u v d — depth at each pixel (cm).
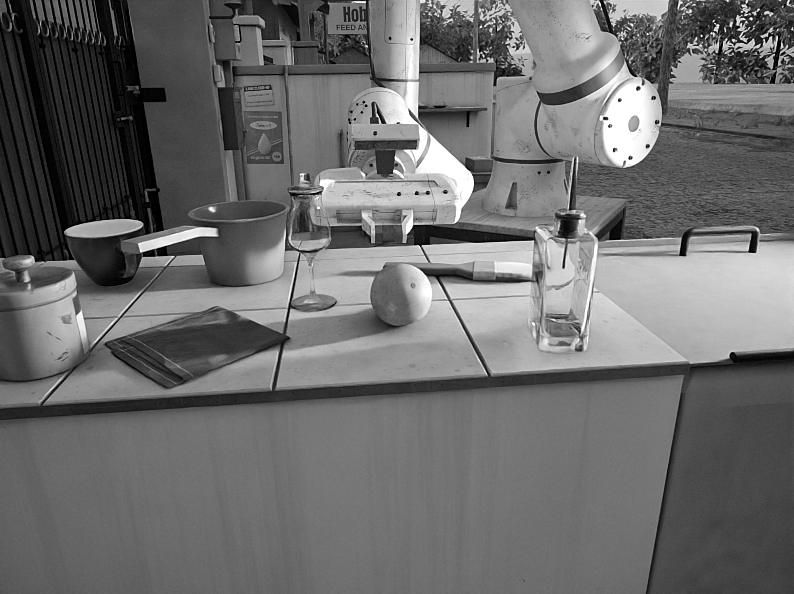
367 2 94.8
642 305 73.3
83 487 54.5
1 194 195.2
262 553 59.3
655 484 61.5
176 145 335.7
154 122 330.2
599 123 100.4
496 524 61.2
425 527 60.3
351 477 57.2
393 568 61.8
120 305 72.4
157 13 311.8
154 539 57.4
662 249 97.0
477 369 54.8
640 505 62.3
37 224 219.6
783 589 69.0
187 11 313.0
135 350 59.1
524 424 57.2
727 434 60.2
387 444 56.4
